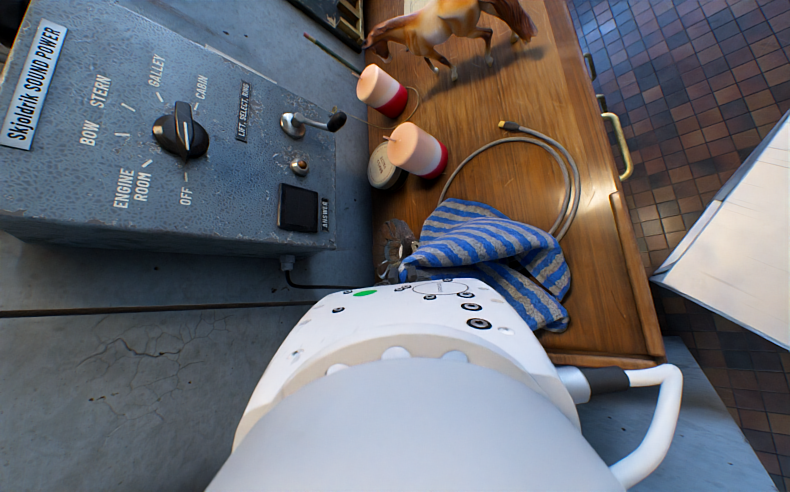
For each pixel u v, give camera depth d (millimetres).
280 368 71
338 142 547
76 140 196
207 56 280
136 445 260
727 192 611
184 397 295
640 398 407
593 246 271
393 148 388
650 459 60
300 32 530
